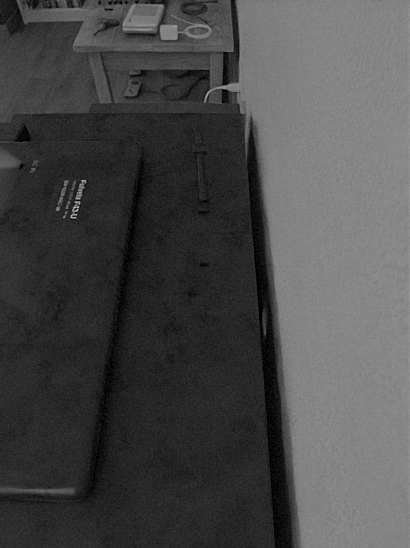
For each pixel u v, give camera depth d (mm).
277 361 617
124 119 890
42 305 568
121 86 1718
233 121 884
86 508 455
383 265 244
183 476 474
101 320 554
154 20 1363
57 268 605
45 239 638
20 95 1933
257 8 878
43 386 500
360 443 277
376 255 255
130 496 462
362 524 269
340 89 323
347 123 308
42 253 622
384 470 238
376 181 254
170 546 433
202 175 725
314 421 399
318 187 391
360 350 280
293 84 505
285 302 558
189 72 1785
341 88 321
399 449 220
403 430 216
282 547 552
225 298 618
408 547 205
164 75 1764
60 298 574
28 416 478
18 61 2131
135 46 1344
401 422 218
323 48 370
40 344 533
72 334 541
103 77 1478
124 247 639
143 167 795
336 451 329
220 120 887
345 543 301
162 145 835
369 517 258
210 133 859
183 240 686
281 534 561
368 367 266
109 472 477
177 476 474
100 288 584
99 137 852
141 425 509
